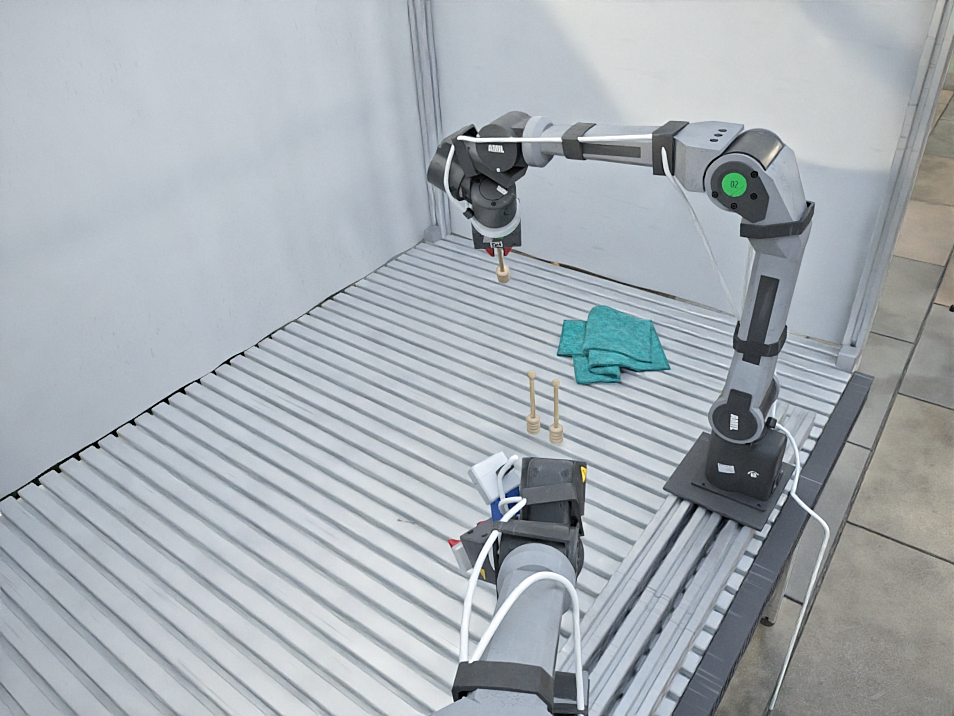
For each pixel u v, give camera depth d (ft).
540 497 1.941
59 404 3.458
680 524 2.958
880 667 4.953
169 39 3.336
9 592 2.931
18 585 2.957
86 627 2.783
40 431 3.429
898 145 3.240
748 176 2.245
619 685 2.399
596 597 2.811
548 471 1.992
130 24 3.180
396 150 4.775
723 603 2.727
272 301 4.326
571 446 3.459
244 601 2.842
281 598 2.845
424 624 2.720
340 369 4.093
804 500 3.127
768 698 4.823
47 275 3.221
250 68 3.718
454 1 4.356
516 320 4.388
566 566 1.690
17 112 2.933
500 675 1.258
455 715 1.165
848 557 5.698
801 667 4.984
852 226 3.649
